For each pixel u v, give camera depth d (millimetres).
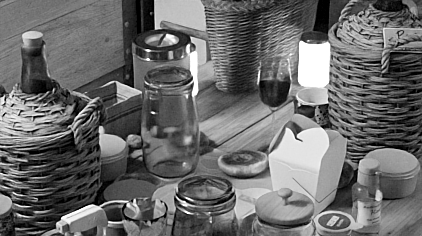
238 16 2567
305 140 2144
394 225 2149
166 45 2511
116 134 2476
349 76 2282
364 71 2245
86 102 2139
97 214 1848
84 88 3810
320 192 2157
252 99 2669
